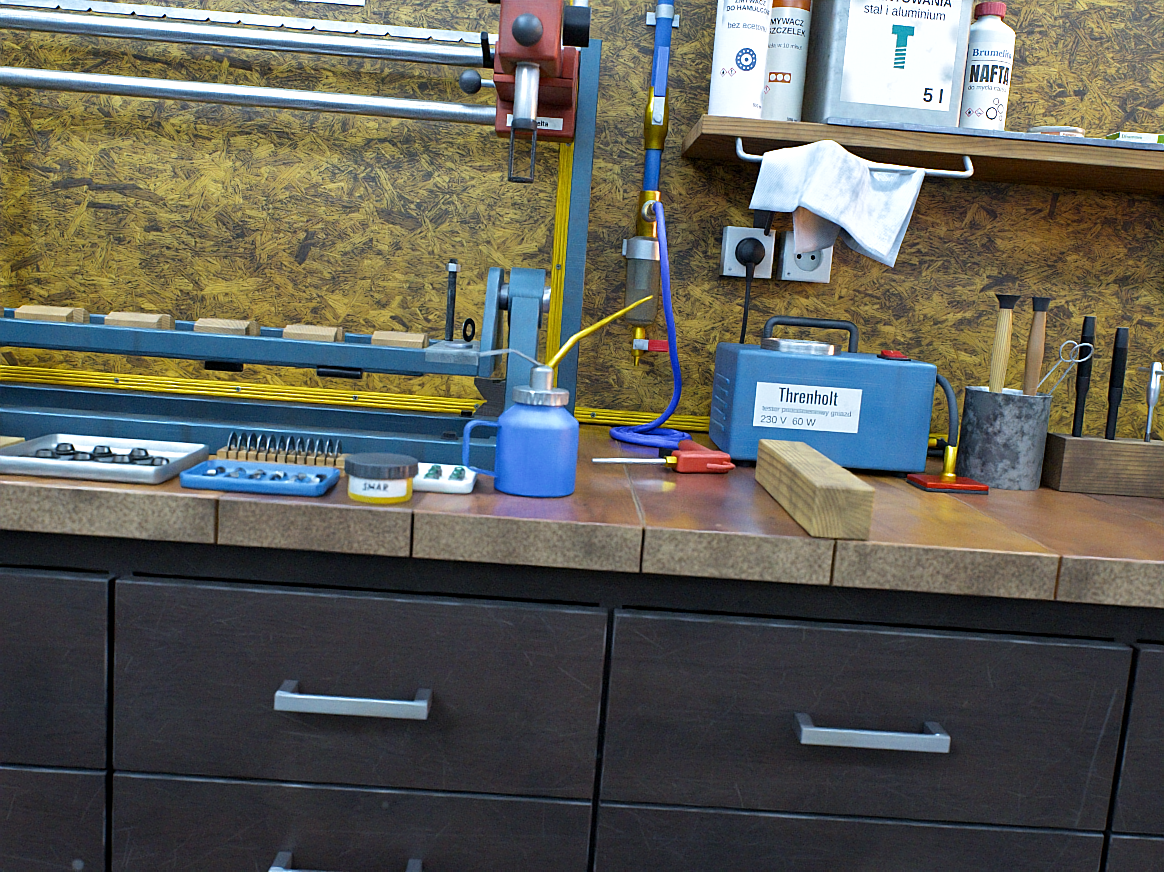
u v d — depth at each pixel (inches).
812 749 35.96
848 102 49.71
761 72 47.97
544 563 33.48
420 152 55.33
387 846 36.19
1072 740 36.09
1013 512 40.70
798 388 45.96
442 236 55.97
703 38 54.77
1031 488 46.32
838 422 46.21
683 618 35.26
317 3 54.17
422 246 56.03
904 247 56.50
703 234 56.21
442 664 35.29
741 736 35.85
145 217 55.55
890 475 47.60
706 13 54.59
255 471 36.09
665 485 40.86
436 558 33.45
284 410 46.89
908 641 35.47
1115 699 35.90
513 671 35.37
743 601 35.92
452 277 45.07
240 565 35.42
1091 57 55.26
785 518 36.31
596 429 55.60
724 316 56.85
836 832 36.42
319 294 56.29
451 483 36.03
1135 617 36.26
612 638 35.37
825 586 35.90
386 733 35.60
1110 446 46.48
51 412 39.91
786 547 33.59
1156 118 55.77
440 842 36.20
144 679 35.18
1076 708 35.93
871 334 57.14
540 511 34.44
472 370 40.21
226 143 55.08
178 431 39.83
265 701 35.36
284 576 35.50
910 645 35.49
